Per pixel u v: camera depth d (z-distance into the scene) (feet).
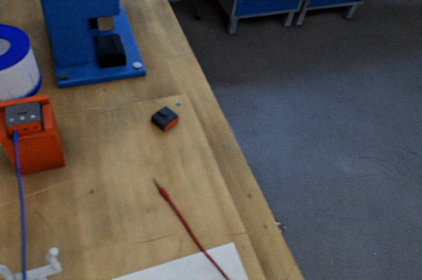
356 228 4.801
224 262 1.405
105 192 1.541
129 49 2.163
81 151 1.659
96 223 1.452
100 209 1.491
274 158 5.383
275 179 5.151
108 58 1.993
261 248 1.516
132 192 1.554
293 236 4.638
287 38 7.328
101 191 1.543
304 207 4.918
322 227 4.759
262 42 7.162
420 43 7.695
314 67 6.829
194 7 7.692
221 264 1.399
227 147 1.829
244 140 5.540
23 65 1.766
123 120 1.798
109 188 1.555
